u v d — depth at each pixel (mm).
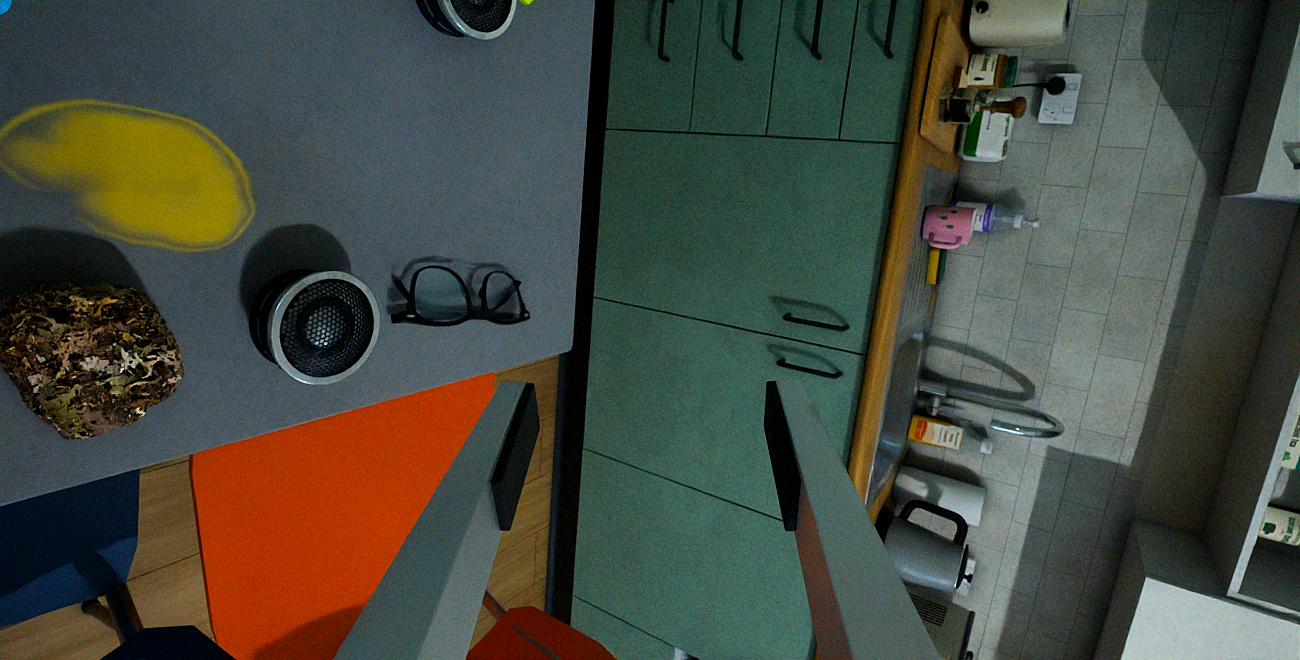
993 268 1703
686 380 1599
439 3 451
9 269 309
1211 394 1495
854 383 1373
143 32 336
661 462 1675
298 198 423
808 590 107
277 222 415
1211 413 1499
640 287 1633
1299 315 1235
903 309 1405
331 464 809
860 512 103
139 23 333
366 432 843
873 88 1267
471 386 968
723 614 1638
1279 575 1352
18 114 301
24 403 309
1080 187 1572
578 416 1912
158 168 353
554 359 1874
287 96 404
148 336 330
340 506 836
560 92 611
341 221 452
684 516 1660
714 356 1547
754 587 1578
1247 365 1451
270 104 397
